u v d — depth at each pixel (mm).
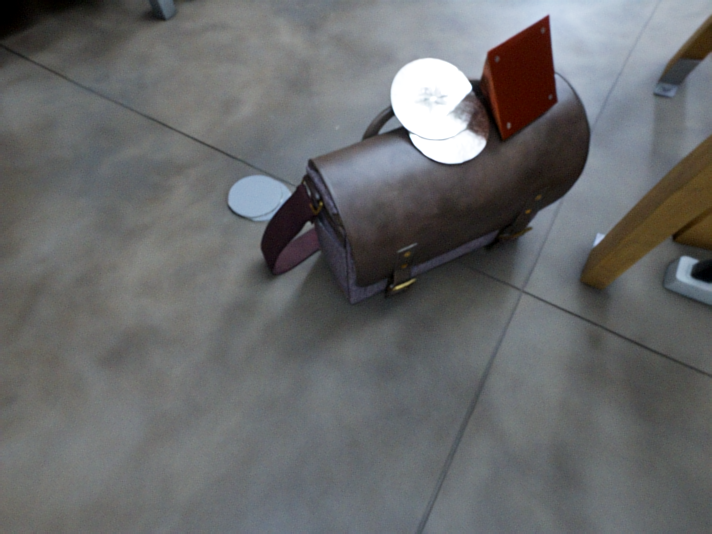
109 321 654
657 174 795
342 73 955
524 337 636
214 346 632
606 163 810
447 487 537
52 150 837
